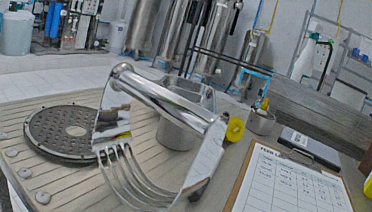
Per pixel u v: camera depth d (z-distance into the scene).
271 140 0.479
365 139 0.502
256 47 3.022
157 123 0.410
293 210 0.253
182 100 0.175
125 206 0.208
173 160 0.313
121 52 4.139
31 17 2.457
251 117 0.495
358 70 2.683
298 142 0.478
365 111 2.699
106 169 0.252
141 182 0.240
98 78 3.012
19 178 0.187
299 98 0.601
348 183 0.361
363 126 0.503
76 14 3.030
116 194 0.215
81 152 0.260
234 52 3.717
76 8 2.979
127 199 0.218
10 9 2.326
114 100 0.228
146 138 0.348
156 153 0.316
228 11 3.016
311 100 0.582
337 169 0.397
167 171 0.284
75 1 2.905
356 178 0.388
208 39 3.183
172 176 0.278
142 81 0.197
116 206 0.204
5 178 0.340
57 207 0.175
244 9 3.481
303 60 0.634
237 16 3.589
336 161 0.426
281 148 0.449
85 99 0.417
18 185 0.184
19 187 0.184
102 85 2.797
